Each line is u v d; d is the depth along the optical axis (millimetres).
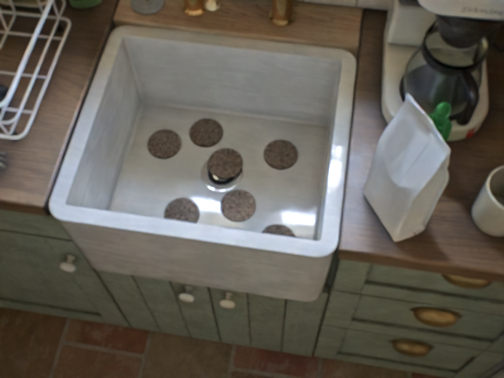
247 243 1017
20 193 1059
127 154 1352
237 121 1391
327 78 1253
